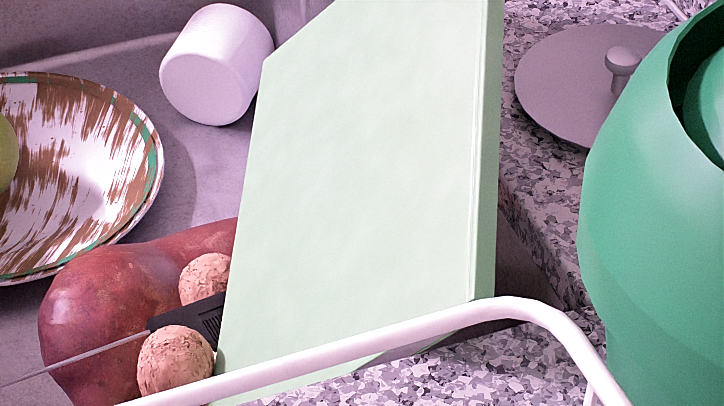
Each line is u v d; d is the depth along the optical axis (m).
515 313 0.442
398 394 0.584
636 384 0.486
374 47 0.725
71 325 0.763
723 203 0.423
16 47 1.027
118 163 0.950
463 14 0.672
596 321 0.611
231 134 0.989
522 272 0.700
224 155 0.974
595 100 0.703
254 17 0.991
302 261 0.687
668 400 0.471
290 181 0.731
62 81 1.002
